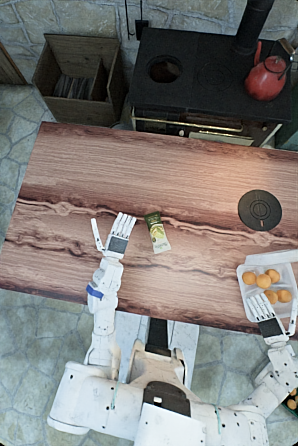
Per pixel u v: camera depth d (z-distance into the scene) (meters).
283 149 1.921
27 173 1.082
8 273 0.972
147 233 0.996
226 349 1.581
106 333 0.785
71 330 1.641
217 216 1.004
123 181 1.056
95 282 0.801
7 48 1.801
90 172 1.072
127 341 1.268
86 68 1.855
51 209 1.035
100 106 1.732
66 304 1.684
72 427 0.471
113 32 1.558
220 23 1.393
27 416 1.514
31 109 2.104
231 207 1.012
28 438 1.478
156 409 0.396
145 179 1.055
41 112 2.092
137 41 1.598
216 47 1.213
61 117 1.948
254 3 0.955
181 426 0.383
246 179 1.041
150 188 1.044
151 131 1.377
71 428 0.469
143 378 0.586
